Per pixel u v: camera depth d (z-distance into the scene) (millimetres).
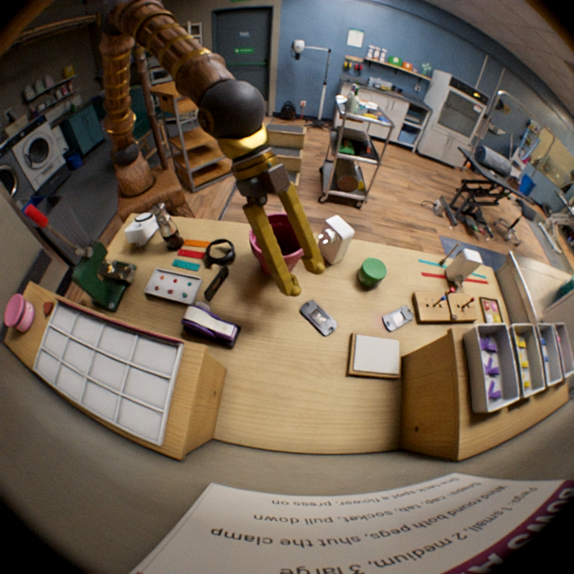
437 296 552
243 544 57
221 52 2490
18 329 209
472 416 215
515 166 2489
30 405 103
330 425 380
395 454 307
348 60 2356
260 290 559
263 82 2967
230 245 621
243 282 569
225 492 130
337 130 1795
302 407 402
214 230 667
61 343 237
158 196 951
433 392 310
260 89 3082
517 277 521
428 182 2501
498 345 275
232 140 261
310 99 3035
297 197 362
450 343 303
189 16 1766
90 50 1748
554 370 210
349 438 362
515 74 1352
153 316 492
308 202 1973
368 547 51
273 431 369
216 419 369
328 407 403
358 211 1957
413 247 1753
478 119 2067
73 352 234
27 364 195
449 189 2497
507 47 1012
